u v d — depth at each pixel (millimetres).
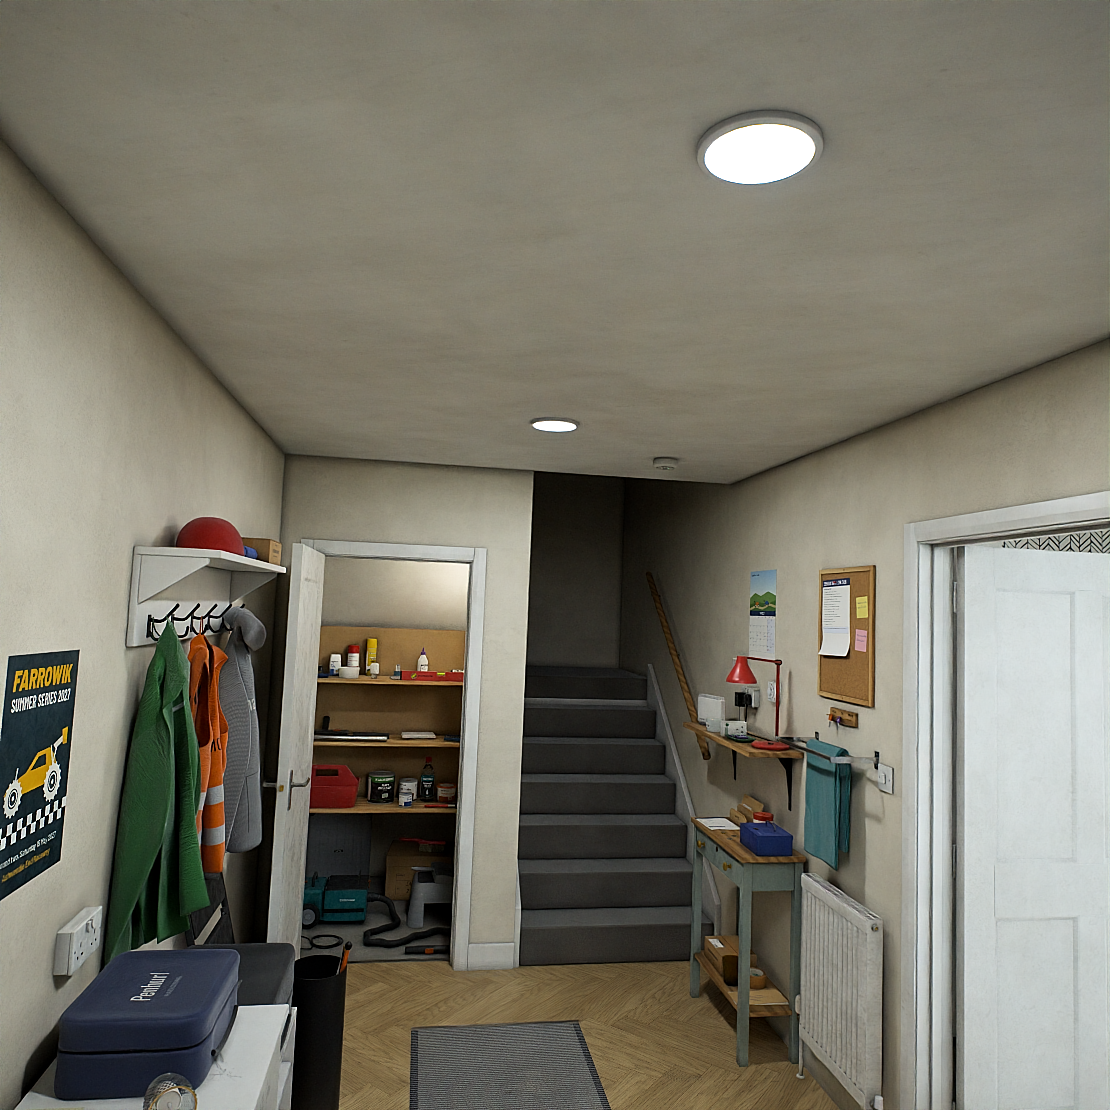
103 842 1876
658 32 993
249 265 1740
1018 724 2647
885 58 1023
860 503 3052
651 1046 3324
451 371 2469
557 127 1197
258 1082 1577
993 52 1004
